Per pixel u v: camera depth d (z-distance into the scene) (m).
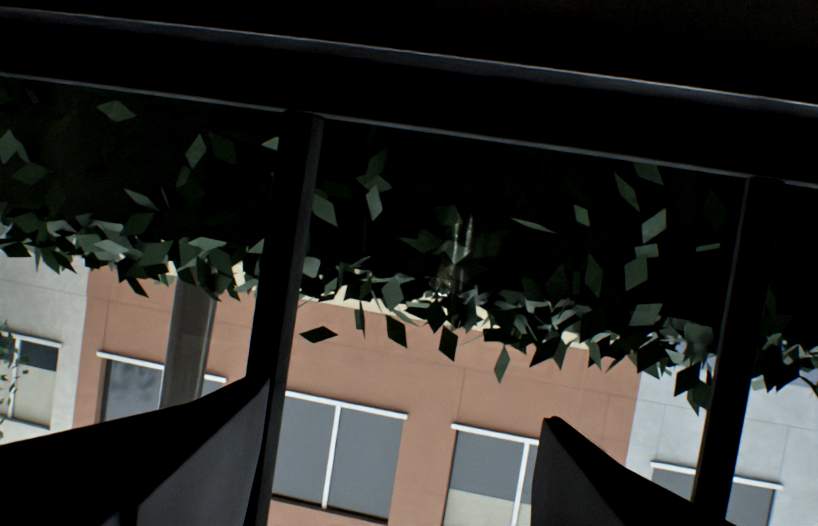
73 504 0.092
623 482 0.129
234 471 0.142
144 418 0.125
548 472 0.153
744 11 0.842
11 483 0.095
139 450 0.112
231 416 0.135
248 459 0.151
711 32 0.848
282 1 0.927
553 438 0.153
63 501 0.092
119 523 0.094
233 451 0.139
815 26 0.830
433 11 0.898
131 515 0.096
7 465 0.099
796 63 0.834
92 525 0.088
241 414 0.141
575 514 0.134
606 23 0.866
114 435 0.116
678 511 0.119
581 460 0.139
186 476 0.114
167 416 0.128
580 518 0.131
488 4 0.887
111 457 0.108
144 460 0.109
